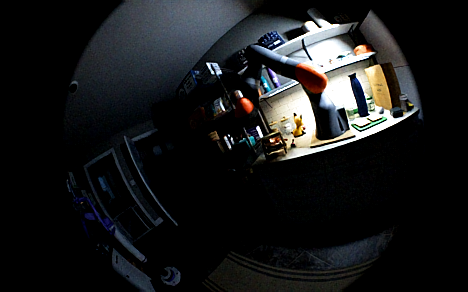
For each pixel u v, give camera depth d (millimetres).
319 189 638
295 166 684
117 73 577
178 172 1689
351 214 515
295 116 916
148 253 781
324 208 647
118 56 411
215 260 780
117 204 1772
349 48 497
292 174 714
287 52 834
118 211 1536
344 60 483
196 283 414
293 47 748
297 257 546
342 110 496
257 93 724
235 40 1068
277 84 919
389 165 266
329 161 542
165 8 319
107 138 1334
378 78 298
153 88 1407
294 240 752
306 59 818
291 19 660
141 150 3379
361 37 315
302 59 839
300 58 844
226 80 1323
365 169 381
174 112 3049
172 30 639
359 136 397
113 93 749
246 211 1538
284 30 770
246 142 1013
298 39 610
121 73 634
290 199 792
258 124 1373
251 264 647
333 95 807
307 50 768
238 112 751
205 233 1304
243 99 715
